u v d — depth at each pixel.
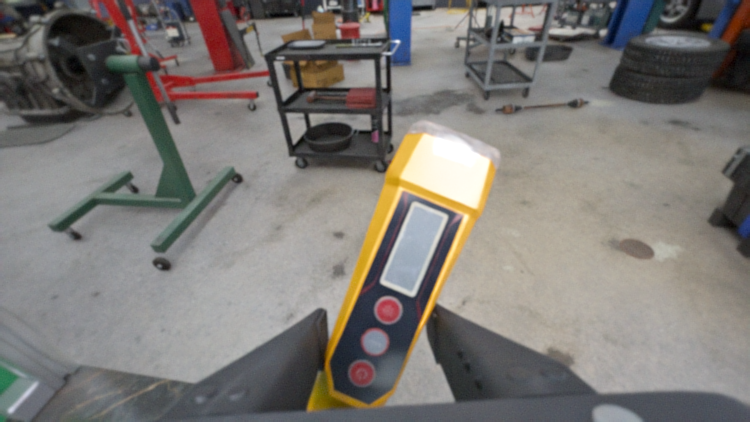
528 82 3.296
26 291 1.650
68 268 1.763
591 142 2.514
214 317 1.458
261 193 2.230
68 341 1.406
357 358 0.108
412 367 1.228
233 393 0.062
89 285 1.656
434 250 0.107
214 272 1.675
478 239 1.748
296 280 1.599
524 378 0.061
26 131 3.408
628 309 1.365
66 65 1.457
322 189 2.224
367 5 8.539
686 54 2.717
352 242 1.790
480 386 0.067
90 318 1.495
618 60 4.165
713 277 1.465
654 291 1.426
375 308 0.108
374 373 0.108
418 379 1.192
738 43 2.880
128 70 1.432
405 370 1.221
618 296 1.417
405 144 0.113
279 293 1.542
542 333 1.304
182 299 1.549
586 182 2.102
